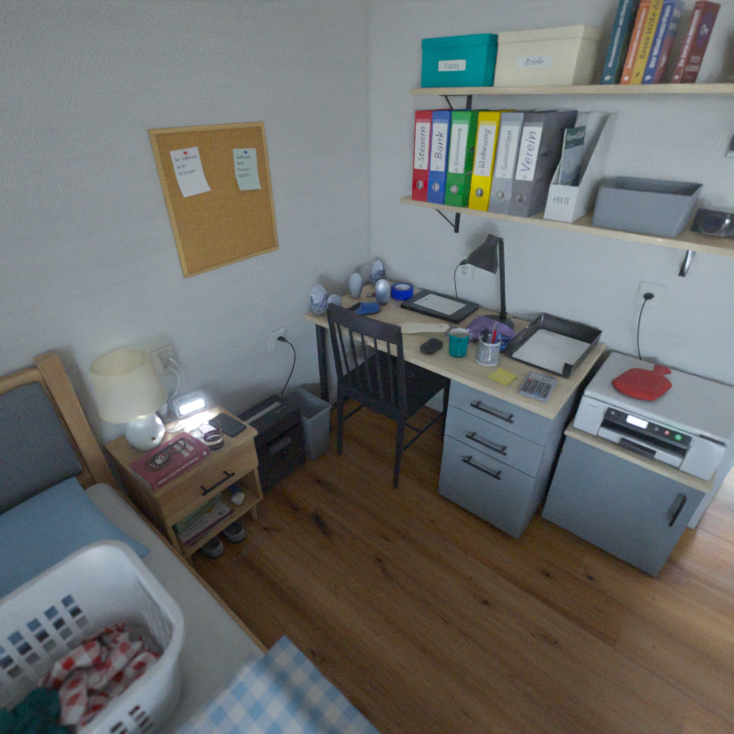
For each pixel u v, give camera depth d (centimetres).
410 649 151.0
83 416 146.8
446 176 166.4
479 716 134.7
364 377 213.1
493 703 137.5
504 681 142.6
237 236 176.1
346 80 193.1
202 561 180.2
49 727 86.3
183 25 136.8
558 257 180.7
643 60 121.0
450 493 199.7
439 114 157.1
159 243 154.1
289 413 203.7
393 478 210.6
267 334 208.1
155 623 99.3
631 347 176.9
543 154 159.1
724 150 135.0
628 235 135.2
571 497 176.4
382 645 152.2
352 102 200.0
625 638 153.3
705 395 151.3
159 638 100.8
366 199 229.6
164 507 148.3
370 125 212.0
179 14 134.9
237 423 170.0
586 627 156.6
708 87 113.2
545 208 150.1
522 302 199.3
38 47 113.0
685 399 149.4
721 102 131.1
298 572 175.7
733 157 134.4
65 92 120.2
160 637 99.8
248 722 80.4
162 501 146.8
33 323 132.9
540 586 169.6
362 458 229.7
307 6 166.8
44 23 112.3
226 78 152.6
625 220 136.1
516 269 194.6
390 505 203.5
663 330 166.8
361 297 224.8
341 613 161.7
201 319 177.6
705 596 165.6
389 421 255.1
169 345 169.7
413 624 158.1
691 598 165.0
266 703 82.7
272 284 200.0
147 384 143.9
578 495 173.8
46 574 94.3
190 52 140.9
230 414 176.2
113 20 123.0
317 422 216.8
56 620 106.0
